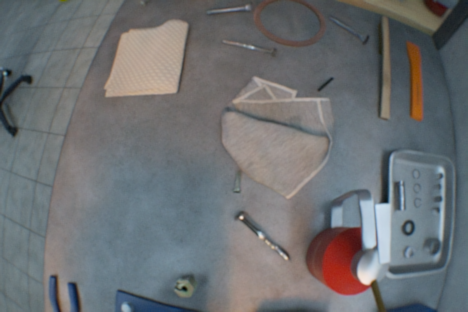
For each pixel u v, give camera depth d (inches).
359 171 13.73
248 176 13.55
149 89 14.91
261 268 12.74
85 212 13.43
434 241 12.29
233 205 13.46
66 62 56.91
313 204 13.40
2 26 65.24
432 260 12.32
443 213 12.86
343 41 15.64
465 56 12.05
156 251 12.97
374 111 14.50
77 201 13.57
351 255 9.17
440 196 12.69
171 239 13.11
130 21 16.34
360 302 12.11
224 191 13.62
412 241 12.69
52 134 52.40
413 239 12.71
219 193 13.61
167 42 14.76
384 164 13.79
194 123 14.45
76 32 59.27
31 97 55.09
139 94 14.88
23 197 49.09
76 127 14.58
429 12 16.87
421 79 15.07
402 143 14.05
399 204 12.69
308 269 12.66
